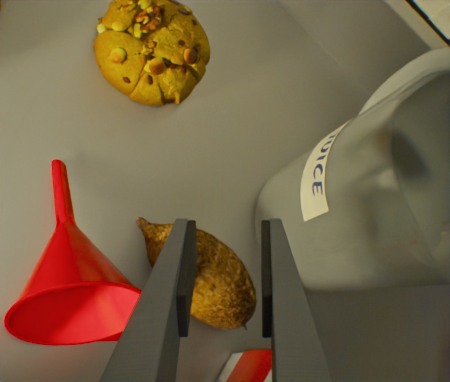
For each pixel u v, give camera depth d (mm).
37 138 538
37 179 531
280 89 625
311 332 131
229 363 542
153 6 554
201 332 550
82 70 564
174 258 159
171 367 141
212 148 589
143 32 554
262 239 170
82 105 557
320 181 477
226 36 618
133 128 568
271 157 607
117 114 566
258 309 571
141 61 544
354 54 631
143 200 558
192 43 562
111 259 538
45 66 553
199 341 548
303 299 142
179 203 568
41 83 549
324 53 652
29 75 547
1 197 518
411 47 580
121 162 558
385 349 605
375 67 626
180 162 576
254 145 604
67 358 509
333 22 618
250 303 523
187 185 574
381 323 609
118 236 544
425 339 622
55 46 560
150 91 554
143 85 550
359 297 607
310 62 644
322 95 640
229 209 582
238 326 530
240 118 605
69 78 558
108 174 552
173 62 553
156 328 133
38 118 542
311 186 490
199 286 500
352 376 587
